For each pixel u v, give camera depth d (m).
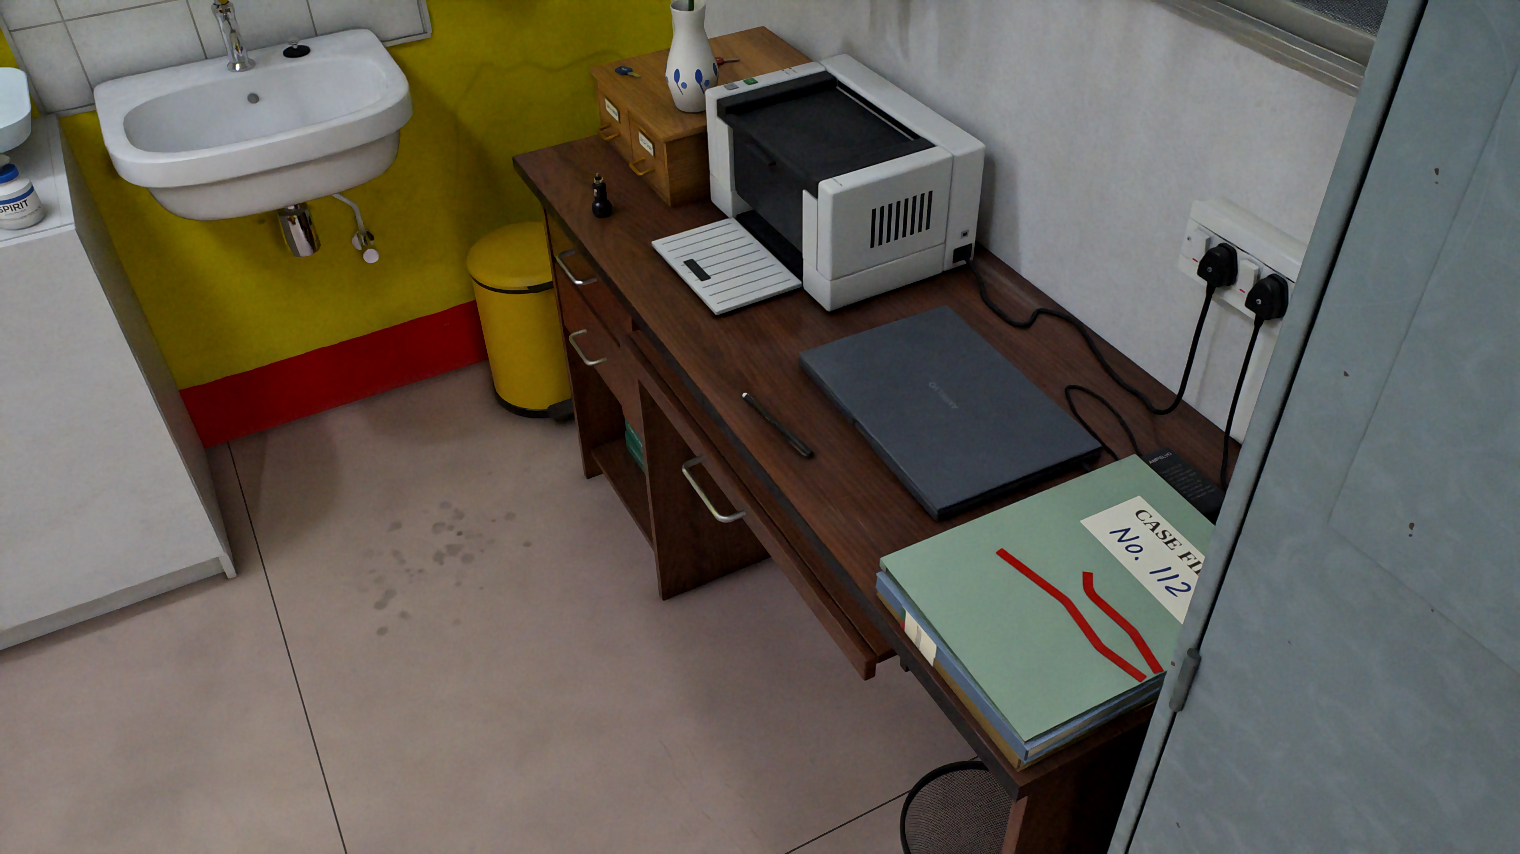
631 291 1.695
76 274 1.819
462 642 2.174
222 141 2.129
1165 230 1.413
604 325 1.985
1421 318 0.564
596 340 2.052
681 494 2.088
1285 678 0.736
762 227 1.791
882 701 2.048
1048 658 1.114
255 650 2.173
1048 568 1.197
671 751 1.983
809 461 1.410
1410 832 0.683
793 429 1.455
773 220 1.711
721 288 1.670
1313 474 0.660
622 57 2.538
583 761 1.974
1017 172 1.634
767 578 2.271
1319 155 1.184
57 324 1.850
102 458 2.016
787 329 1.614
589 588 2.265
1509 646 0.580
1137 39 1.352
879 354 1.525
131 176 1.879
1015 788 1.075
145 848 1.875
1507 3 0.483
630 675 2.106
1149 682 1.099
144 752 2.012
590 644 2.162
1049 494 1.274
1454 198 0.531
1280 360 0.653
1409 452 0.595
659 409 1.944
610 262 1.755
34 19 1.989
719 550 2.227
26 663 2.166
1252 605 0.741
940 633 1.138
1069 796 1.179
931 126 1.636
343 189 2.036
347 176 2.017
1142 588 1.175
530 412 2.644
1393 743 0.672
